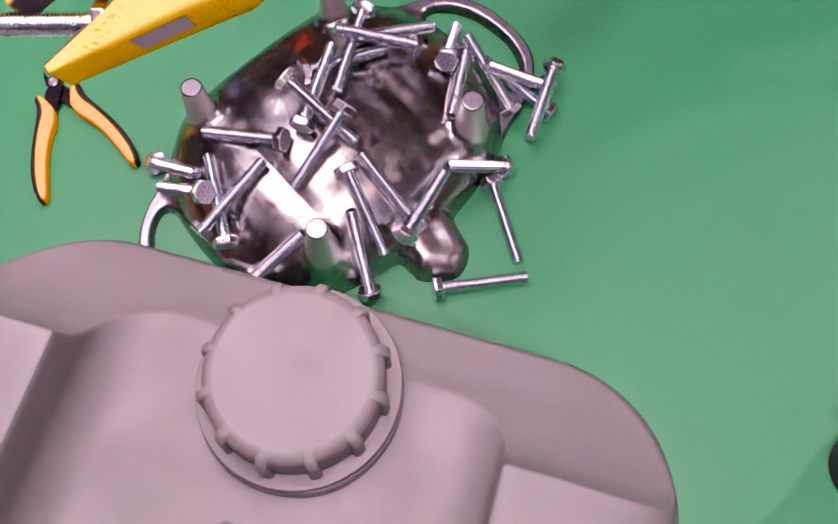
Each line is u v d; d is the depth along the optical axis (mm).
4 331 340
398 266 724
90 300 390
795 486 654
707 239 728
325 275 694
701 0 815
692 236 729
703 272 717
